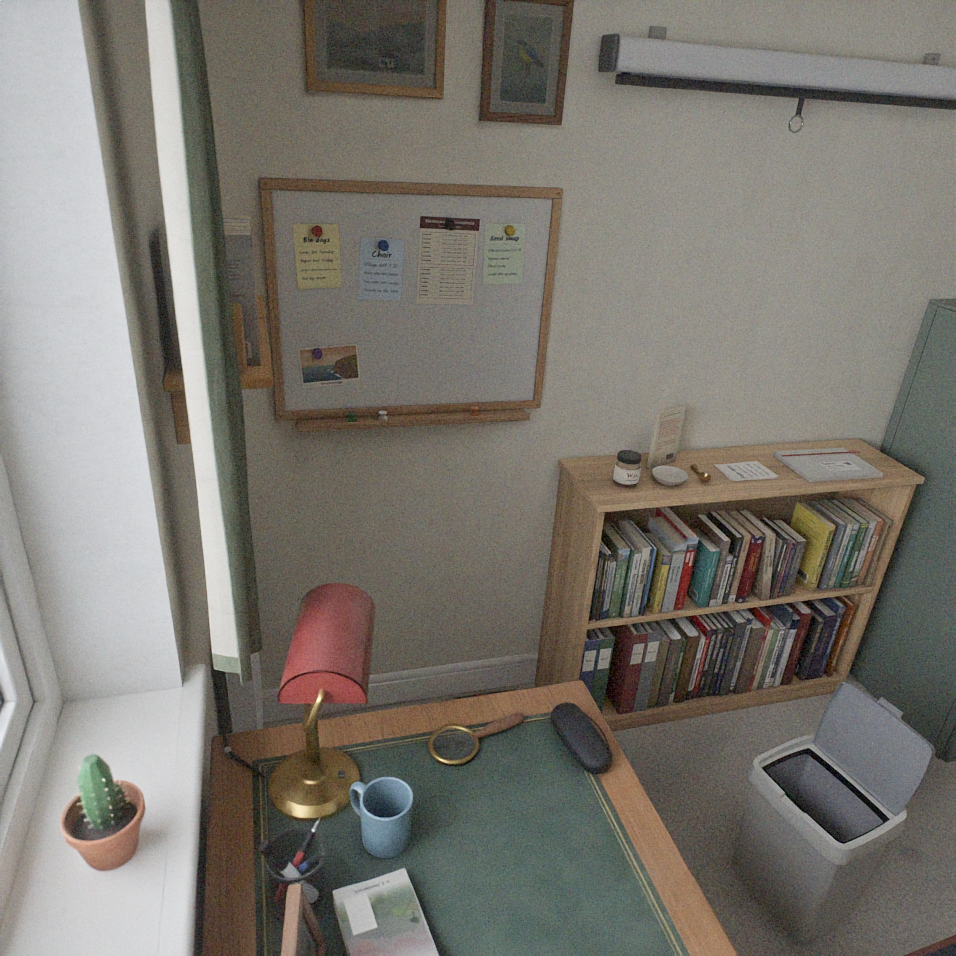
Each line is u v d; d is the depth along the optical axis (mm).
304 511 2106
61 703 1122
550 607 2411
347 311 1874
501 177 1842
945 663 2370
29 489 980
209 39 1559
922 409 2385
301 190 1718
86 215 858
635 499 2026
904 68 1905
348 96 1675
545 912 1104
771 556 2268
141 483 1016
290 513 2097
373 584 2279
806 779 2003
